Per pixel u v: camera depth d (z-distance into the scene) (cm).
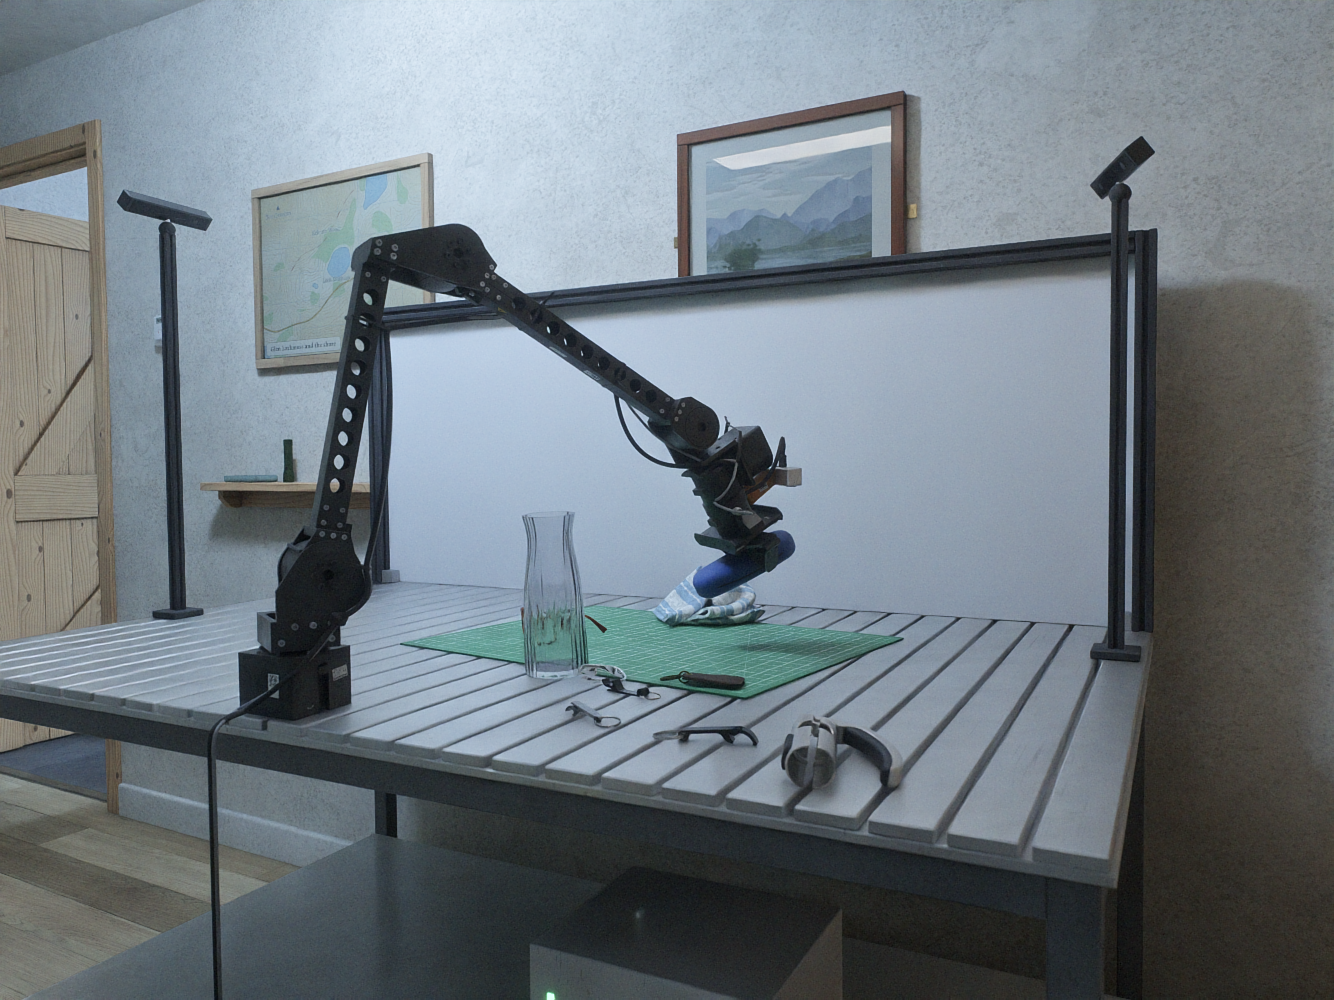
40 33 291.5
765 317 182.6
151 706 114.2
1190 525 158.5
